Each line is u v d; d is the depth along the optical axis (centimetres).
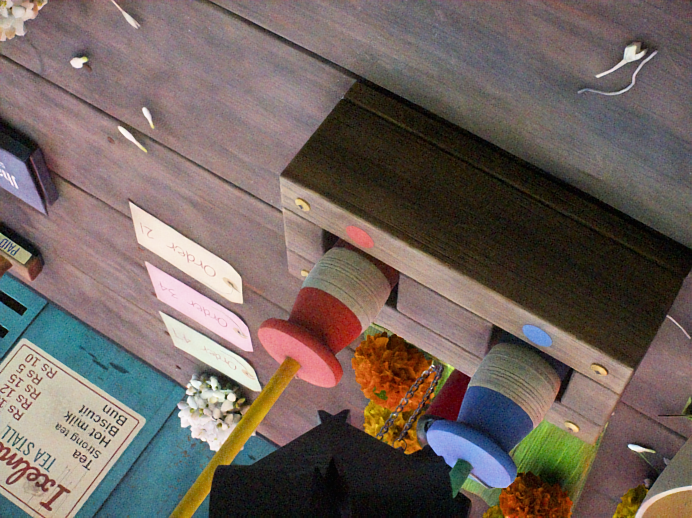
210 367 102.0
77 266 101.4
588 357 46.7
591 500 75.8
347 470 22.0
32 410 350.1
